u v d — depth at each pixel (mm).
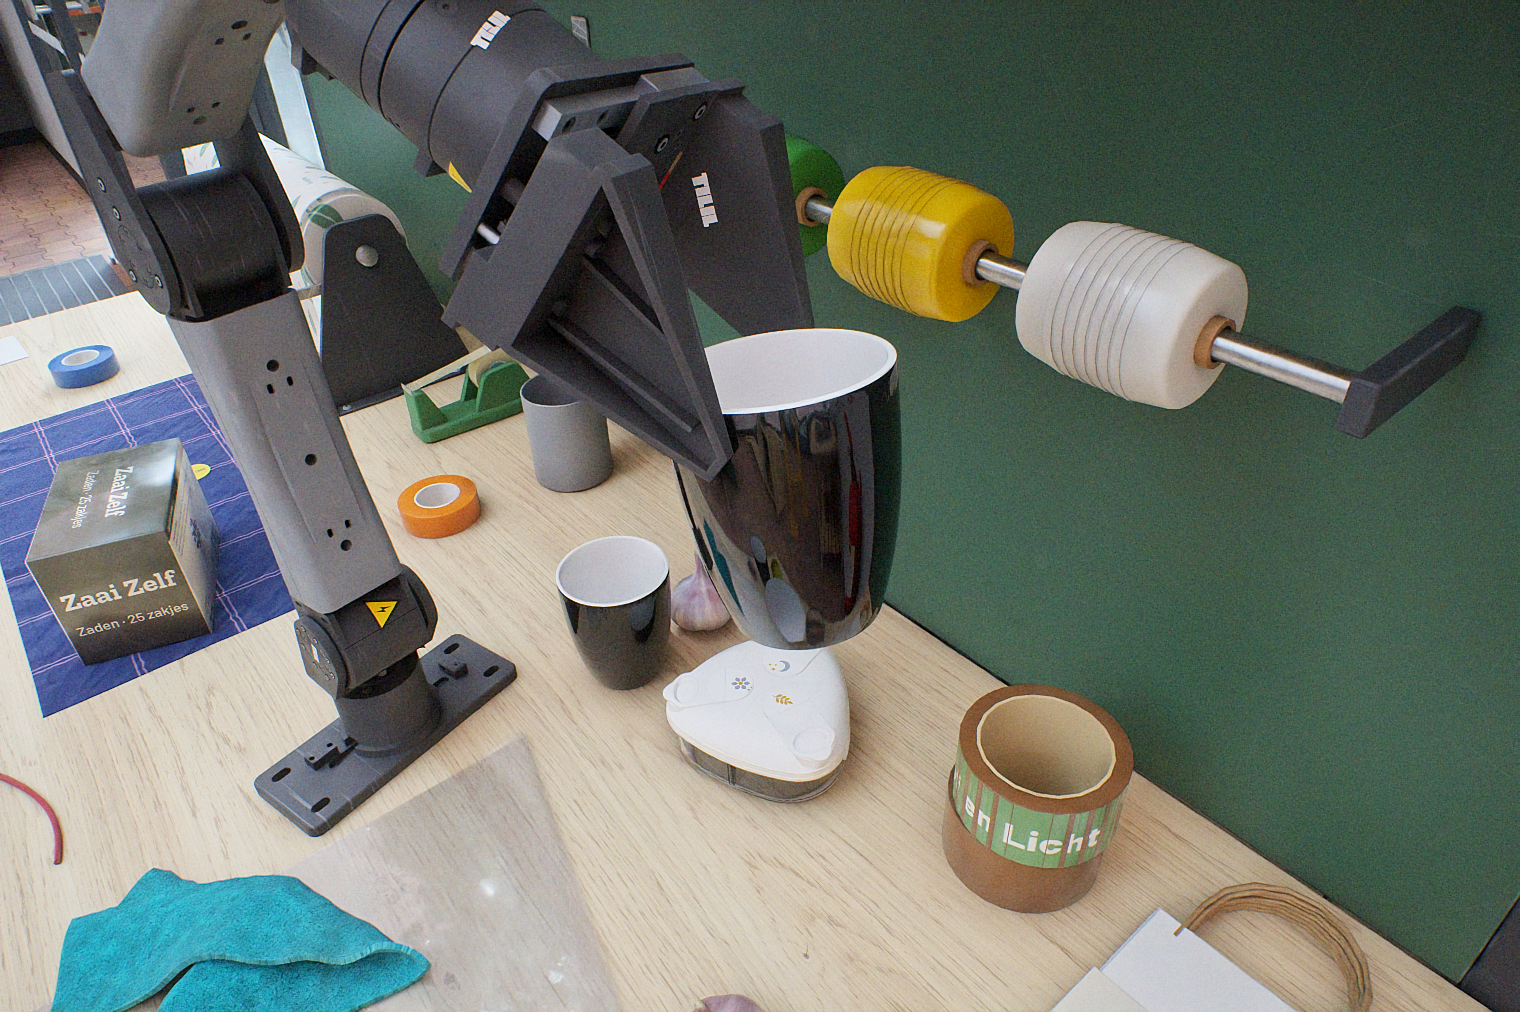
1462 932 536
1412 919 558
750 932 596
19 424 1164
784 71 688
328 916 587
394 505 992
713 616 795
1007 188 581
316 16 308
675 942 592
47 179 5423
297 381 569
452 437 1100
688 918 605
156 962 571
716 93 346
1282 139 452
